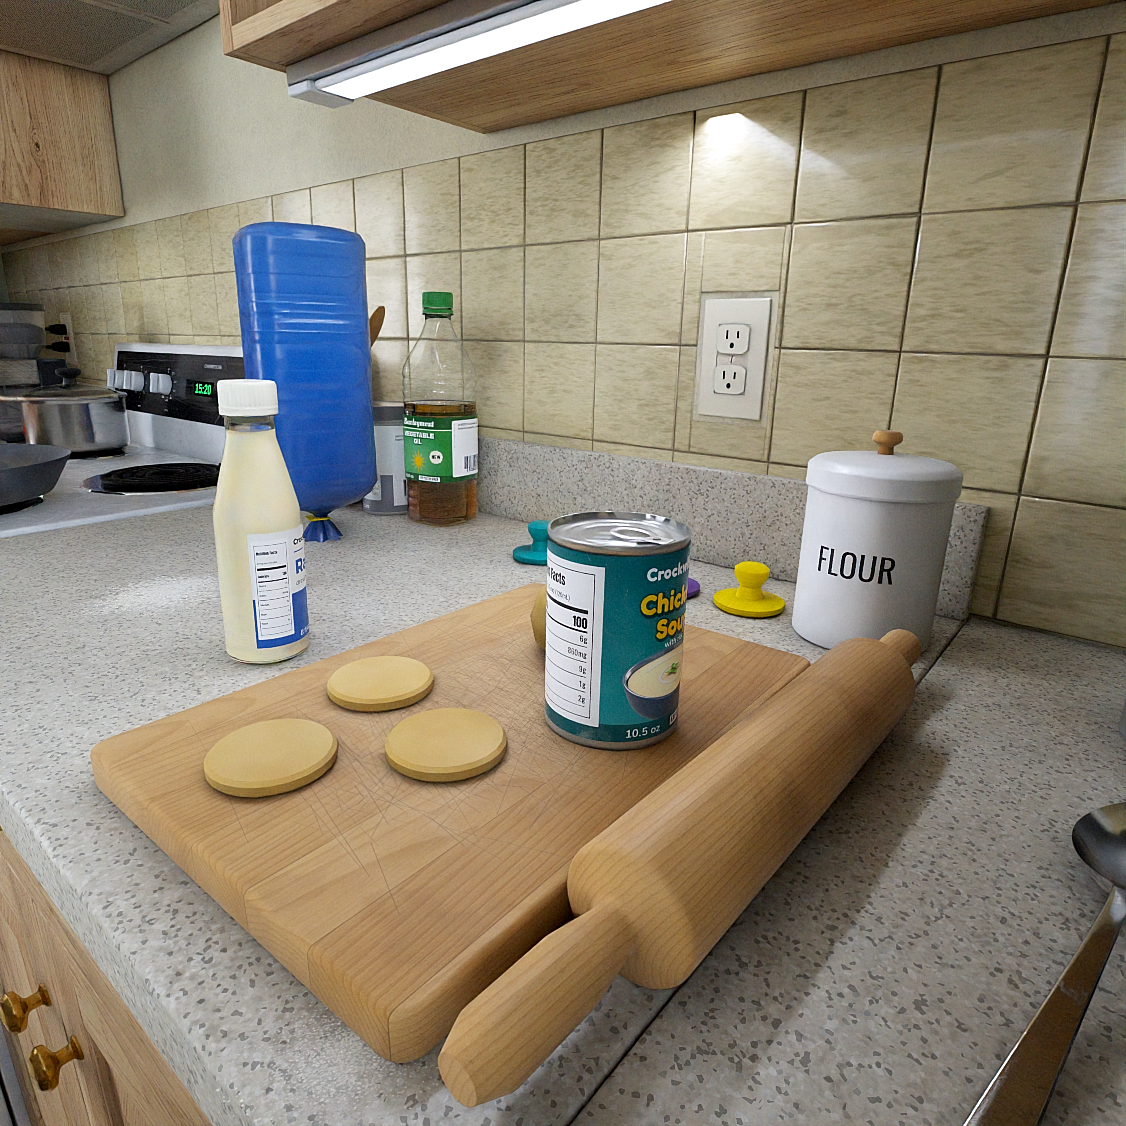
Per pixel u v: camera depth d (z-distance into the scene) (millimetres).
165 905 294
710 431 756
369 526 894
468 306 936
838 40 569
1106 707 476
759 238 681
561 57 620
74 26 1176
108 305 1650
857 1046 241
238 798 329
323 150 1057
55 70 1362
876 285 625
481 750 357
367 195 1013
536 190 830
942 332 601
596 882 259
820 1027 248
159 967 265
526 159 829
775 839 287
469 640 508
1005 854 335
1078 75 509
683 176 715
